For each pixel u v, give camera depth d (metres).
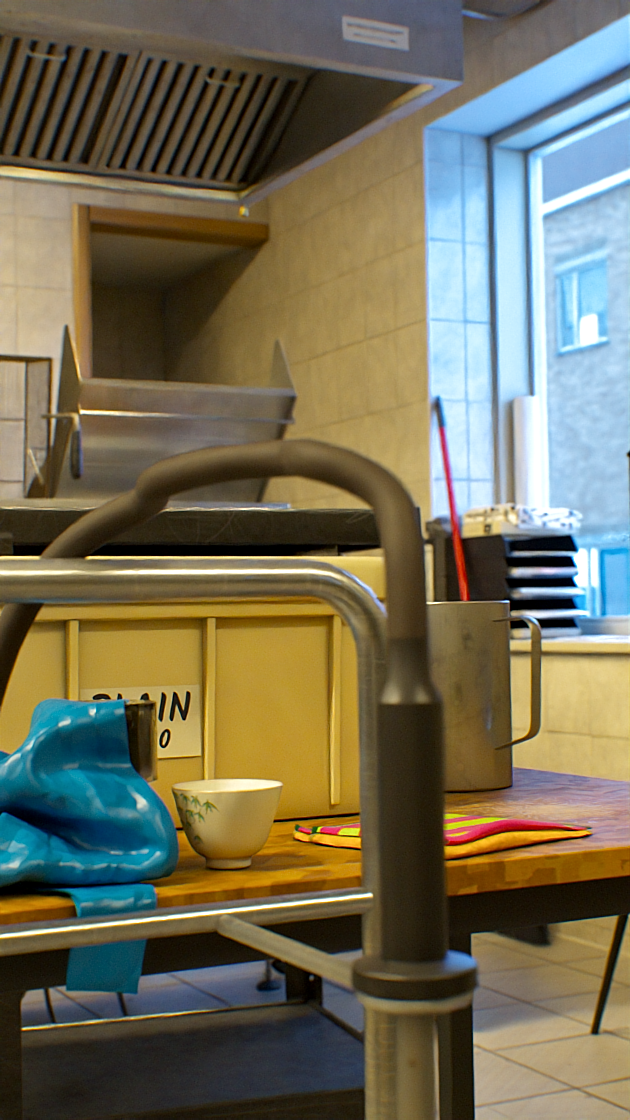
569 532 4.732
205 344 6.608
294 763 1.376
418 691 0.732
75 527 0.909
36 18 3.057
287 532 2.333
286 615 1.362
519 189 5.159
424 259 5.034
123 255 6.349
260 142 4.305
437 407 4.989
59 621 1.280
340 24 3.335
